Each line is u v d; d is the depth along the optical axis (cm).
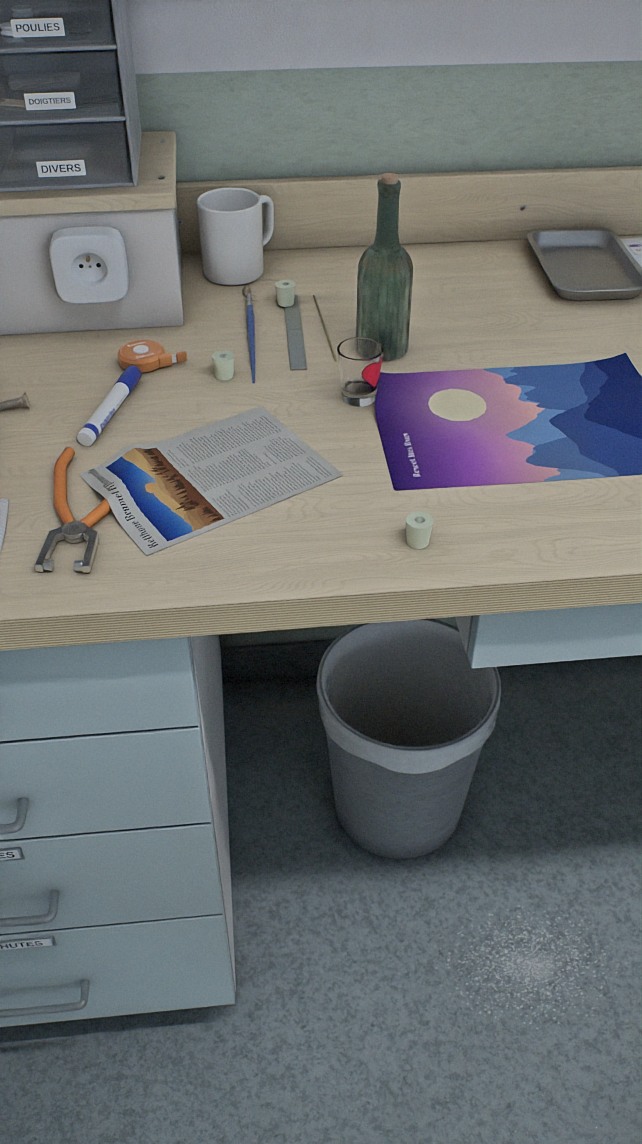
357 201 129.6
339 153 127.2
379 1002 143.9
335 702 158.5
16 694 89.4
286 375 108.8
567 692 188.4
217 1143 129.8
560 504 91.8
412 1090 134.8
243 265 123.2
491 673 149.4
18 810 98.5
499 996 144.6
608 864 160.9
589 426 101.3
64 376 108.6
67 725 92.9
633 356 112.1
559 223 134.5
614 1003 143.8
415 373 109.0
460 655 156.9
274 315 119.1
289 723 182.7
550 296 123.0
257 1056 138.2
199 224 121.7
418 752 138.0
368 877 159.1
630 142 130.2
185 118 122.4
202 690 102.6
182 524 89.4
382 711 169.3
